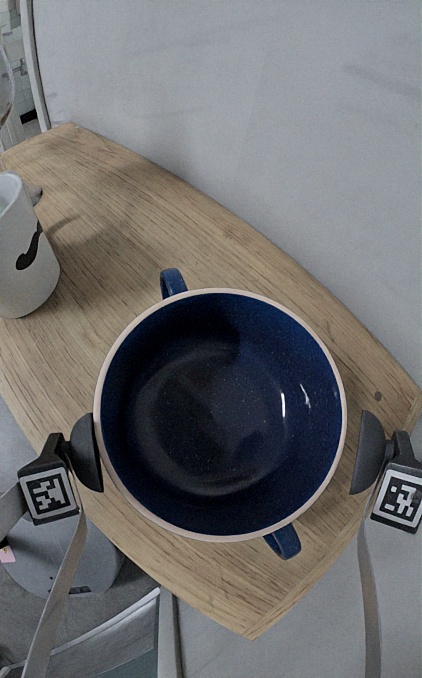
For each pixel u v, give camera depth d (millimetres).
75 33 161
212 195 272
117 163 287
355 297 223
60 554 417
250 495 148
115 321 202
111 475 100
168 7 100
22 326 190
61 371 181
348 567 233
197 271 229
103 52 180
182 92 185
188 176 275
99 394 113
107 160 289
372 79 83
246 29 98
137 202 258
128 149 305
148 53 160
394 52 56
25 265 158
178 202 264
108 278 216
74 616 439
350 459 180
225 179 242
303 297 234
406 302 180
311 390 154
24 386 172
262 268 240
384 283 188
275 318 150
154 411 173
